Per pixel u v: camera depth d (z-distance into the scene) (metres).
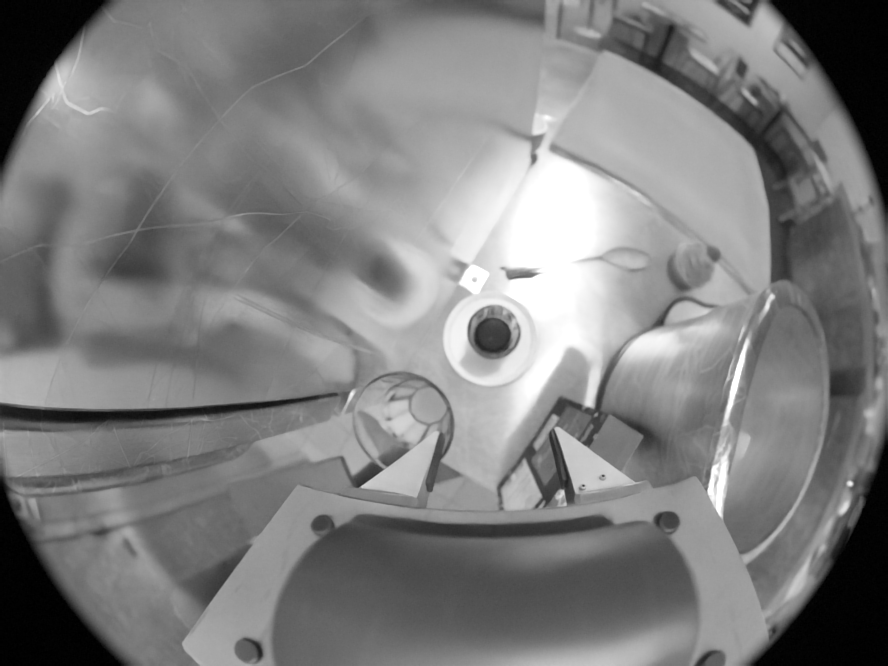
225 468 0.774
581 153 0.298
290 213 0.072
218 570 0.142
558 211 0.311
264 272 0.075
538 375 0.287
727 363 0.091
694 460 0.093
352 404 0.210
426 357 0.312
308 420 0.157
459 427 0.293
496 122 0.159
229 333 0.072
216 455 0.117
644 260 0.269
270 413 0.115
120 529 0.201
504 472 0.276
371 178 0.096
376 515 0.054
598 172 0.302
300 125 0.055
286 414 0.130
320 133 0.063
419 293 0.217
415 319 0.243
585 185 0.310
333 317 0.126
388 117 0.081
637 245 0.286
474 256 0.314
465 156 0.152
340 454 1.242
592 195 0.306
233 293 0.067
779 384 0.110
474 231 0.259
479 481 0.280
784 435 0.087
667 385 0.145
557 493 0.150
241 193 0.053
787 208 0.830
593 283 0.291
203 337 0.062
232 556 0.178
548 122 0.335
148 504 0.359
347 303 0.131
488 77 0.113
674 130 0.282
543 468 0.198
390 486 0.087
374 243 0.124
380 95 0.071
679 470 0.105
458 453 0.289
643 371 0.192
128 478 0.053
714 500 0.069
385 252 0.138
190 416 0.069
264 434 0.117
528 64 0.138
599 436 0.152
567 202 0.311
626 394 0.206
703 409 0.099
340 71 0.052
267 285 0.079
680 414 0.120
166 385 0.053
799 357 0.081
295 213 0.074
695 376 0.117
